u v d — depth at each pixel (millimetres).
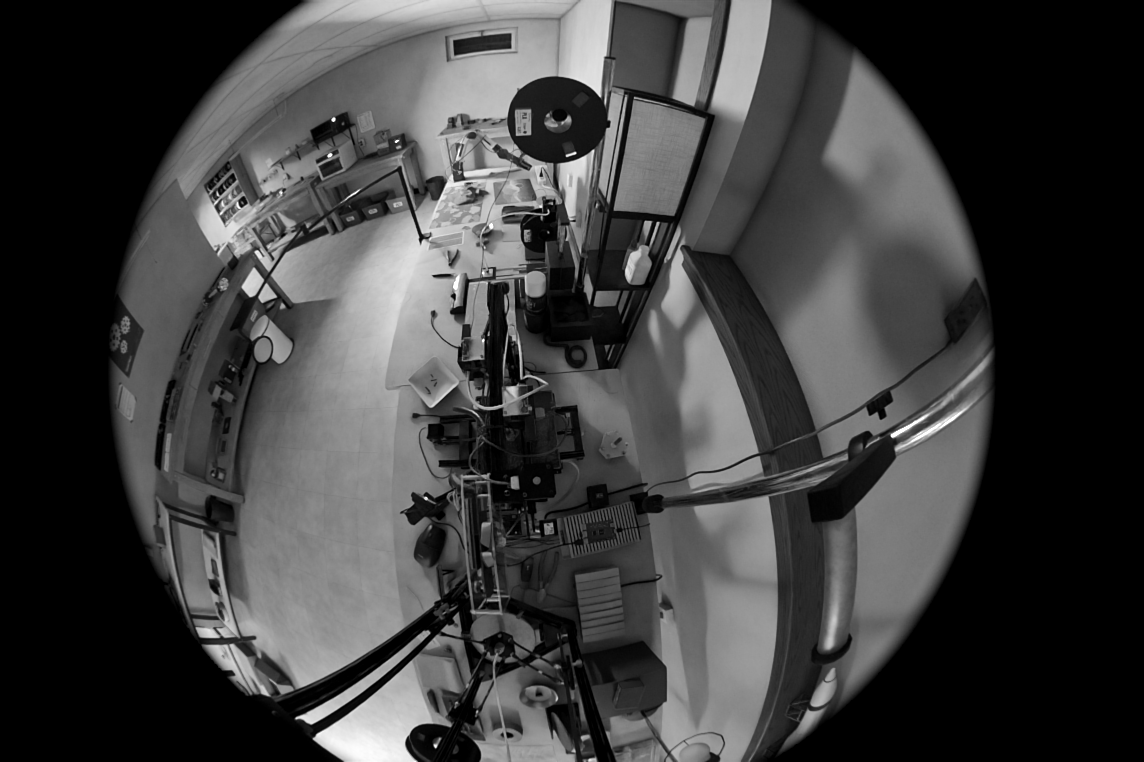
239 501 1012
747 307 582
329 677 68
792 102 215
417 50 1218
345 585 1004
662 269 877
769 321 566
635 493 723
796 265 441
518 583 595
